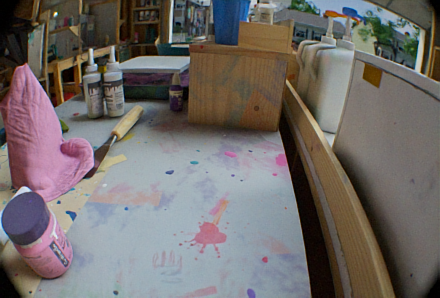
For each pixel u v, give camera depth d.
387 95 0.218
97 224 0.263
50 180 0.302
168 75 0.967
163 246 0.251
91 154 0.372
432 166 0.134
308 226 0.418
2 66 1.488
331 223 0.278
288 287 0.210
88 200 0.298
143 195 0.326
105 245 0.236
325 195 0.322
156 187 0.345
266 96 0.505
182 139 0.483
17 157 0.255
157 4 2.998
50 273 0.165
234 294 0.203
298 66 0.767
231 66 0.479
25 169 0.258
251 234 0.279
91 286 0.182
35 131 0.268
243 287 0.211
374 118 0.250
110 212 0.286
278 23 0.577
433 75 1.404
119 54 3.087
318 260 0.330
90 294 0.172
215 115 0.540
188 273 0.222
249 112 0.528
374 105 0.251
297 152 0.583
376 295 0.134
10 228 0.132
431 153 0.137
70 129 0.490
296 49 0.843
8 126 0.239
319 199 0.341
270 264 0.239
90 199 0.301
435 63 1.337
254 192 0.353
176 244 0.257
